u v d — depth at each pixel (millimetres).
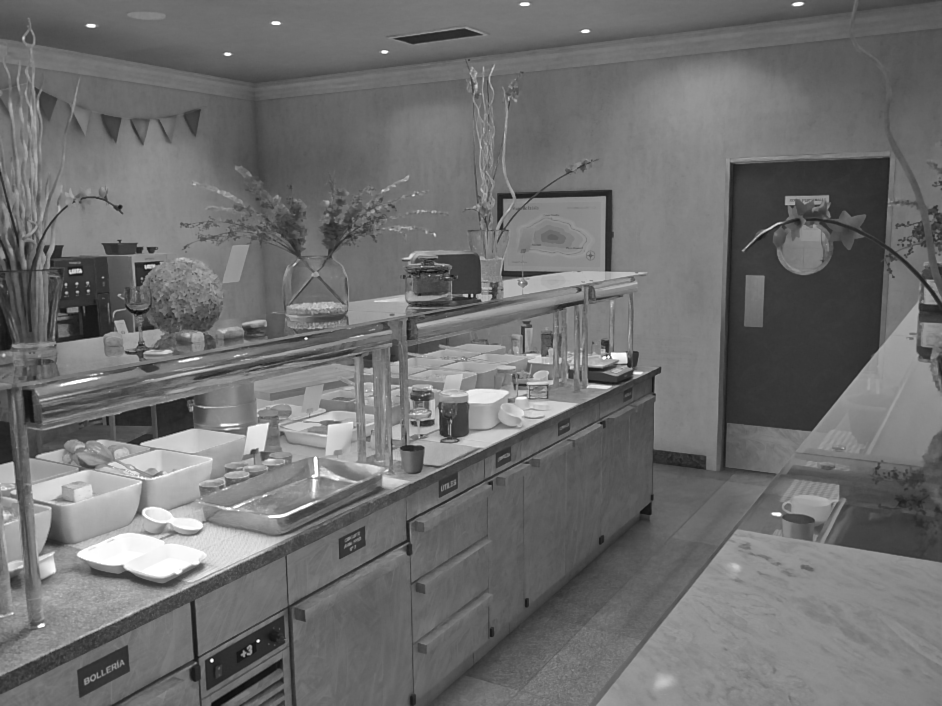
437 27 5439
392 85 6932
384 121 7029
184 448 3031
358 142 7184
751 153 5650
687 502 5397
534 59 6272
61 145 6114
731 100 5667
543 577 3812
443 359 4521
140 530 2412
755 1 4887
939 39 5046
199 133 7164
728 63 5645
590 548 4268
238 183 7570
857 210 5436
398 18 5183
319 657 2503
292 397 4265
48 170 6043
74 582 2070
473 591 3274
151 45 5880
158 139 6818
